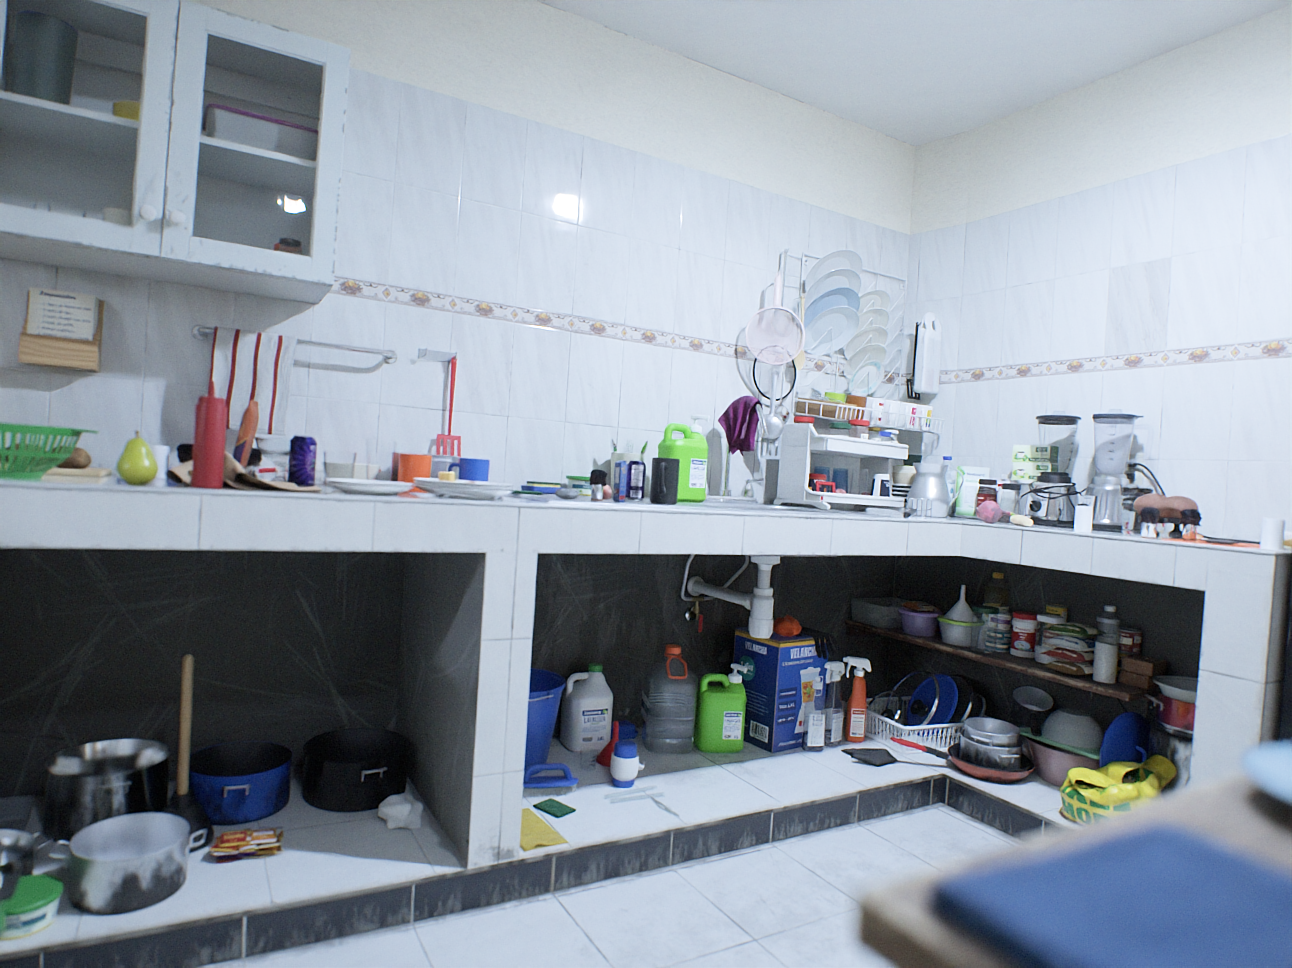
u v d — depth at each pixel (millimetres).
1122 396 2586
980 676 3001
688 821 2041
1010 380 2954
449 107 2354
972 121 3088
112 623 1982
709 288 2852
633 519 1893
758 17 2493
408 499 1622
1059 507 2577
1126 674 2378
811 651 2686
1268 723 1778
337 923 1587
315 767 1962
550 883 1825
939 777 2499
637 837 1939
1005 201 3006
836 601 3233
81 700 1954
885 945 327
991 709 2952
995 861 377
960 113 3030
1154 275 2513
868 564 3316
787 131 3001
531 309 2514
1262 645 1766
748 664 2708
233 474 1554
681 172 2772
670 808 2115
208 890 1558
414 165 2311
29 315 1831
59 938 1363
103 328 1945
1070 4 2300
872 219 3243
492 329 2453
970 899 313
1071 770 2198
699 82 2793
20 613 1884
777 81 2890
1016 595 2888
